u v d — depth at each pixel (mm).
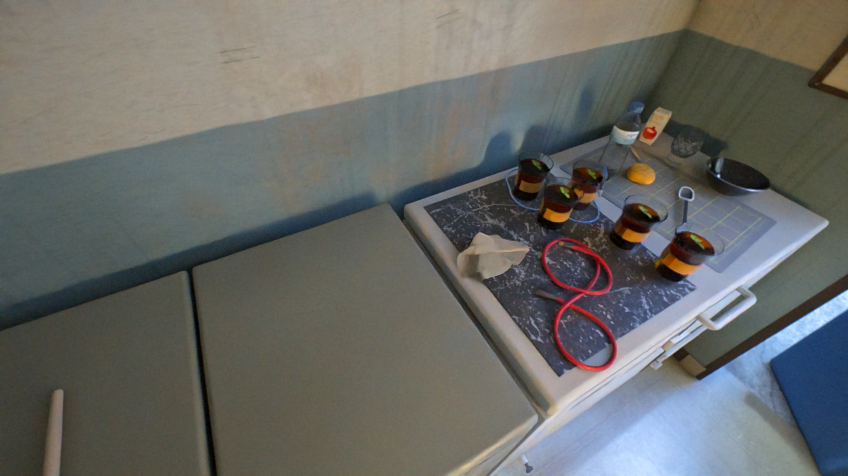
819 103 904
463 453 499
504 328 667
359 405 540
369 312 651
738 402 1391
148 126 575
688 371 1468
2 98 472
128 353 586
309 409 534
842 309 1705
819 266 1005
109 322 624
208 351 592
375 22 640
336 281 697
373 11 626
